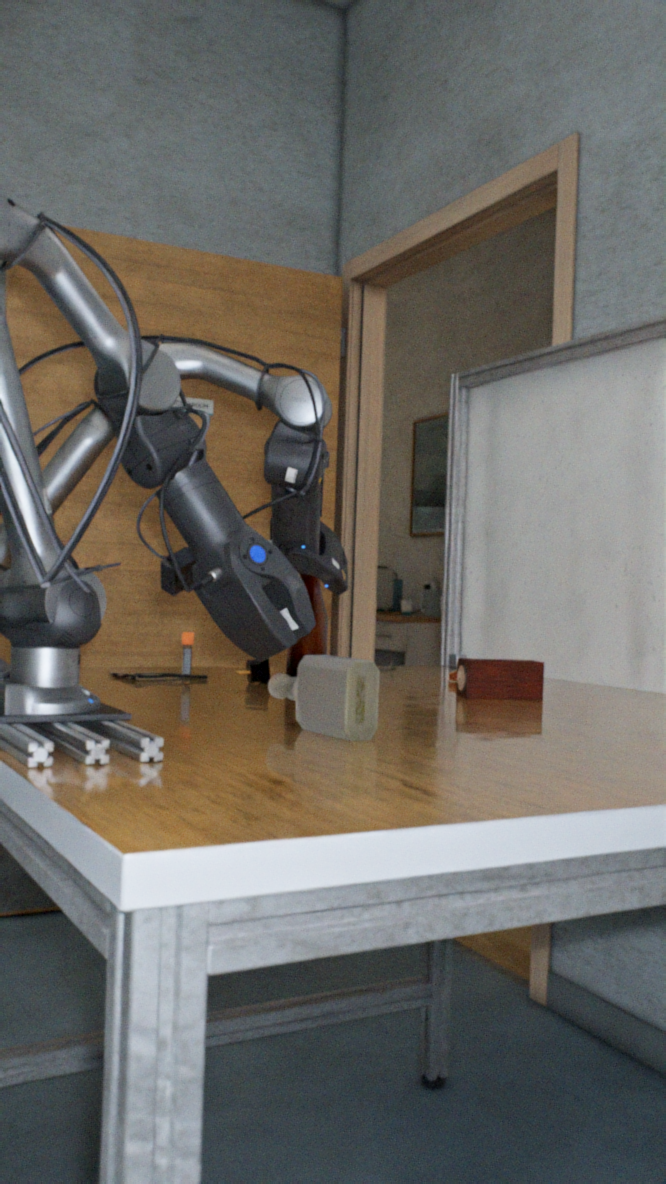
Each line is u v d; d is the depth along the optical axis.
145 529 3.358
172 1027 0.612
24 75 3.317
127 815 0.677
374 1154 1.915
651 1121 2.073
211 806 0.714
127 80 3.466
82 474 1.367
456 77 3.151
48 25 3.348
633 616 1.793
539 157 2.760
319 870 0.637
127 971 0.597
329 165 3.805
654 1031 2.302
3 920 3.161
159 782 0.794
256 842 0.617
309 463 1.309
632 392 1.811
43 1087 2.126
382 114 3.554
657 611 1.740
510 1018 2.556
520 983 2.784
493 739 1.099
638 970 2.368
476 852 0.693
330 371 3.647
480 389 2.195
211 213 3.605
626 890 0.771
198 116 3.578
